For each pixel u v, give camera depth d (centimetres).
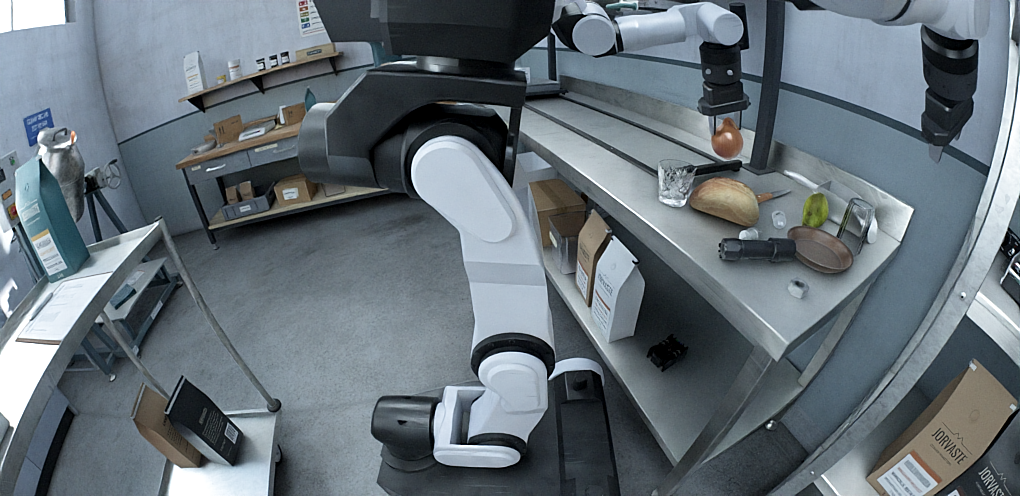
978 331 25.3
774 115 77.1
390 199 270.8
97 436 69.8
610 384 118.0
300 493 80.6
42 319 27.3
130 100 178.9
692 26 59.3
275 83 226.6
